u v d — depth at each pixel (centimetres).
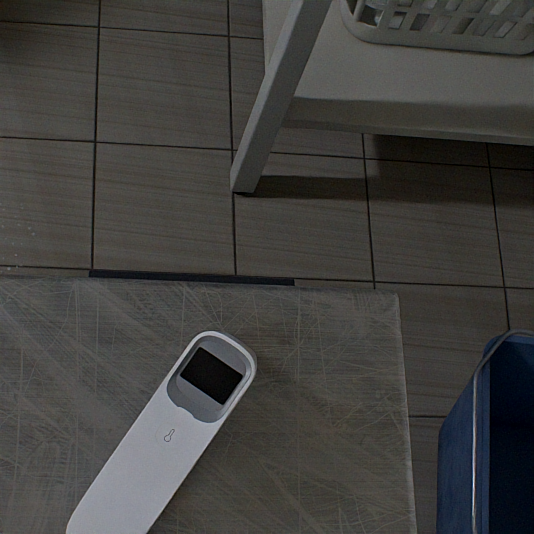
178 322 69.3
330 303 71.6
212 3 196.7
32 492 63.9
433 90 171.0
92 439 65.7
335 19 172.6
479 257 187.7
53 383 66.5
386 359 70.9
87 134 182.9
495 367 160.2
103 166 181.3
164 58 190.8
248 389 68.6
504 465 174.6
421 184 190.8
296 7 142.5
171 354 68.5
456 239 188.1
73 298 68.7
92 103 185.1
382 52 171.9
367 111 167.4
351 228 185.3
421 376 178.0
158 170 182.8
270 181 185.8
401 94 169.7
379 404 69.8
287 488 66.8
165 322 69.2
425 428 174.9
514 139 171.4
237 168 177.0
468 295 184.7
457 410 164.4
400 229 186.9
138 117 185.7
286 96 158.6
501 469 174.3
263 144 169.8
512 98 173.2
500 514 171.6
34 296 68.3
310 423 68.5
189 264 177.8
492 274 187.0
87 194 179.0
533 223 192.1
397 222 187.3
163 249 177.9
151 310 69.3
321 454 67.9
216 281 79.0
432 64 172.8
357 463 68.1
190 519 65.0
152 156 183.6
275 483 66.7
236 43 194.5
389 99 168.9
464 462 157.4
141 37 191.5
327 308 71.5
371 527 66.8
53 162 180.0
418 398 176.6
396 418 69.6
